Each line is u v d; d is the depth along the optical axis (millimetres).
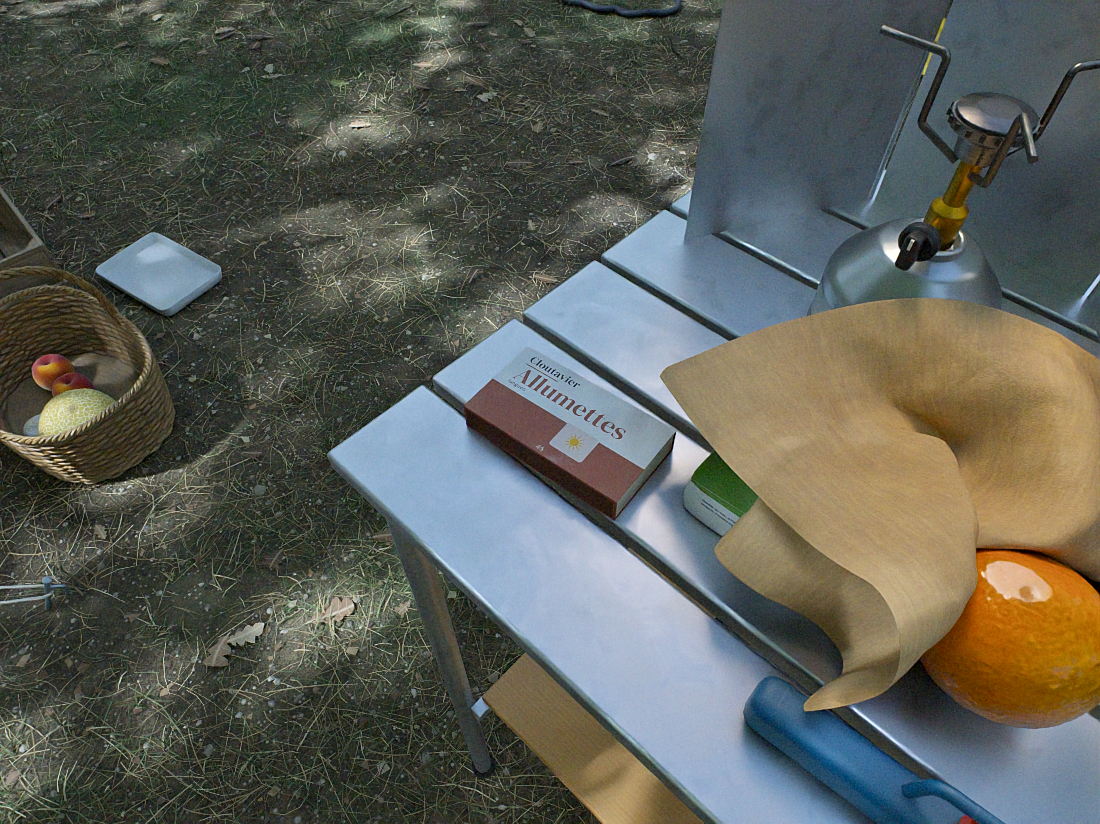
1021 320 402
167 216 1860
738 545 359
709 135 506
